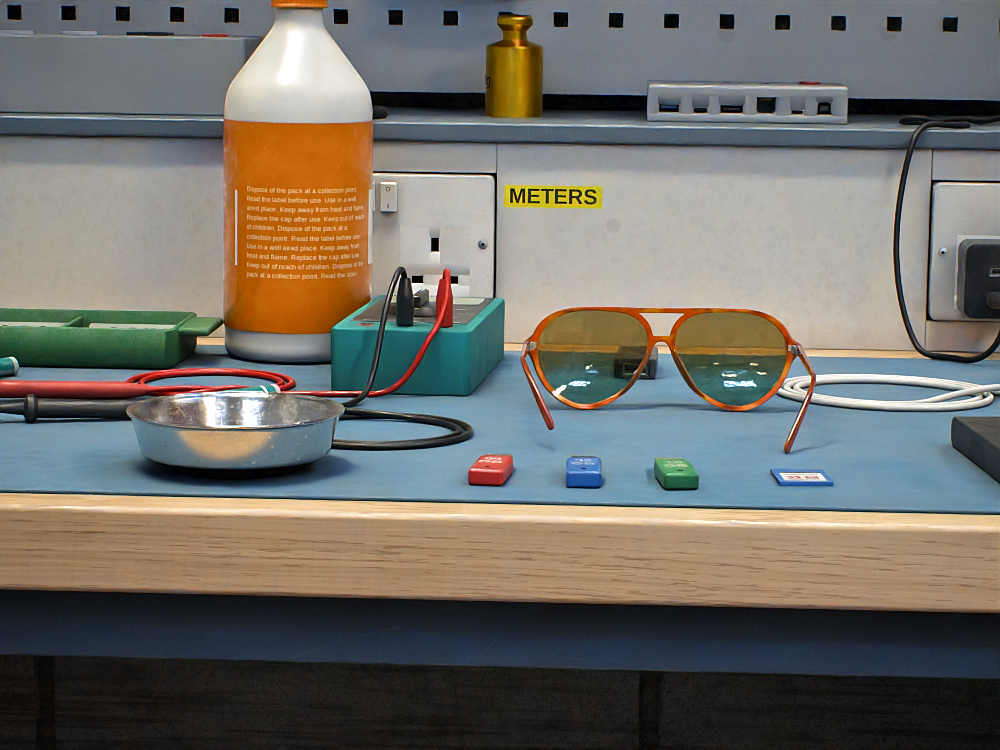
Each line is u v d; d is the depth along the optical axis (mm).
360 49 1754
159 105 1632
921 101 1789
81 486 1121
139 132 1599
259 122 1474
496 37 1748
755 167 1589
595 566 1080
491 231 1594
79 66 1631
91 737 1890
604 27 1744
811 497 1117
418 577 1084
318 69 1480
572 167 1594
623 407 1355
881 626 1139
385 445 1217
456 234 1595
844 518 1082
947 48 1734
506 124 1587
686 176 1592
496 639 1149
